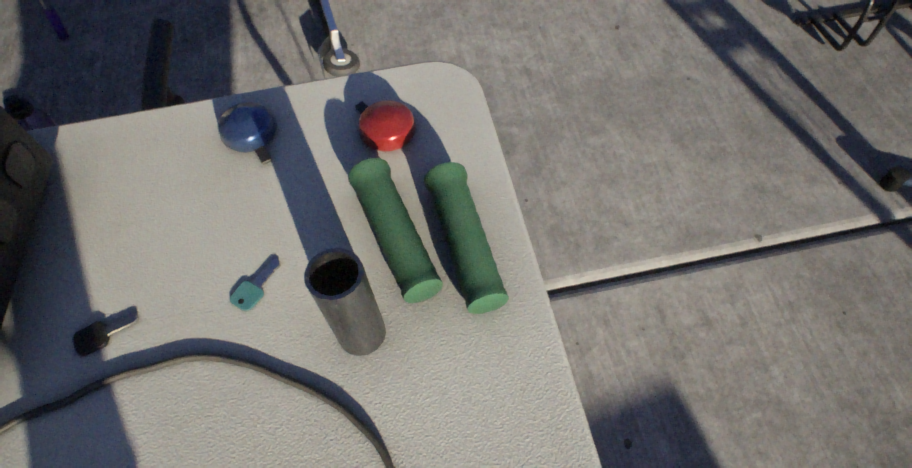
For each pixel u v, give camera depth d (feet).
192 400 1.438
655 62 5.329
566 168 4.771
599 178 4.710
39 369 1.493
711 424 3.723
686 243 4.385
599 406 3.810
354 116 1.879
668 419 3.750
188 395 1.445
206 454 1.372
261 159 1.786
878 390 3.785
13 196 1.579
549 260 4.359
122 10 5.989
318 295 1.200
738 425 3.713
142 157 1.830
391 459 1.352
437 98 1.904
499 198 1.701
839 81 5.134
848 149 4.761
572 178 4.720
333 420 1.402
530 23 5.649
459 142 1.810
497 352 1.471
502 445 1.358
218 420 1.411
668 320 4.086
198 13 5.917
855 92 5.063
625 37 5.506
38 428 1.417
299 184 1.754
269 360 1.483
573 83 5.236
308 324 1.528
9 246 1.546
